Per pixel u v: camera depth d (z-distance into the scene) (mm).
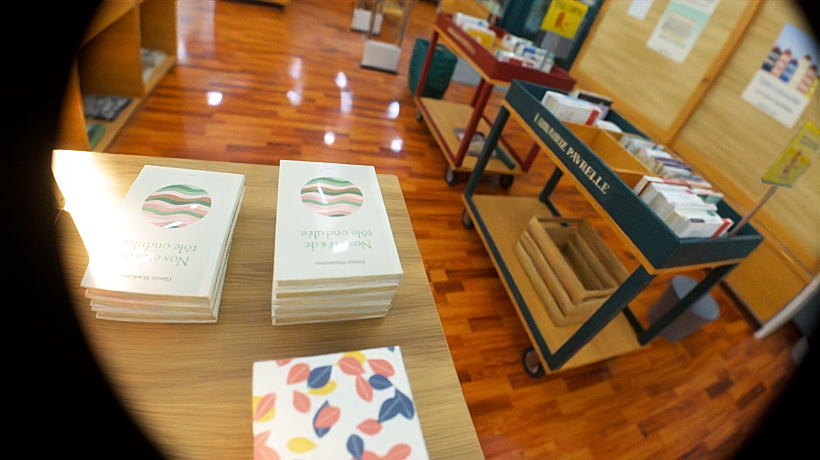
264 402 292
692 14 2486
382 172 2064
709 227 831
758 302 1952
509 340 1408
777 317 1821
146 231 403
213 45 2739
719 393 1478
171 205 448
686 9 2531
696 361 1613
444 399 426
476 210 1674
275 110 2234
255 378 305
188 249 407
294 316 431
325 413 303
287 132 2080
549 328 1285
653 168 1173
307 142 2064
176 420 305
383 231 489
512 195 2327
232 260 484
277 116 2185
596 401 1289
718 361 1655
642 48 2919
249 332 412
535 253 1435
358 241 459
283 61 2893
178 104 1946
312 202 489
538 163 2863
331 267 413
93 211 451
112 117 1565
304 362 334
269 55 2907
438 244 1727
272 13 3907
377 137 2370
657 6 2777
